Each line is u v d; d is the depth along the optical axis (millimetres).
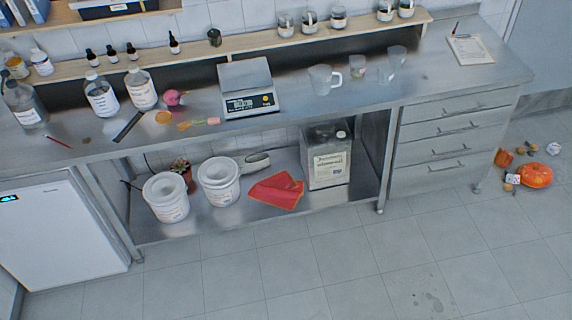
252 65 2011
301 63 2135
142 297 2310
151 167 2674
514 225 2496
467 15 2342
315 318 2197
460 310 2193
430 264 2361
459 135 2196
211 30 2029
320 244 2469
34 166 1773
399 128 2075
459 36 2202
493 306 2199
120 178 2518
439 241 2450
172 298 2299
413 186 2426
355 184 2531
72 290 2354
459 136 2201
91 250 2154
